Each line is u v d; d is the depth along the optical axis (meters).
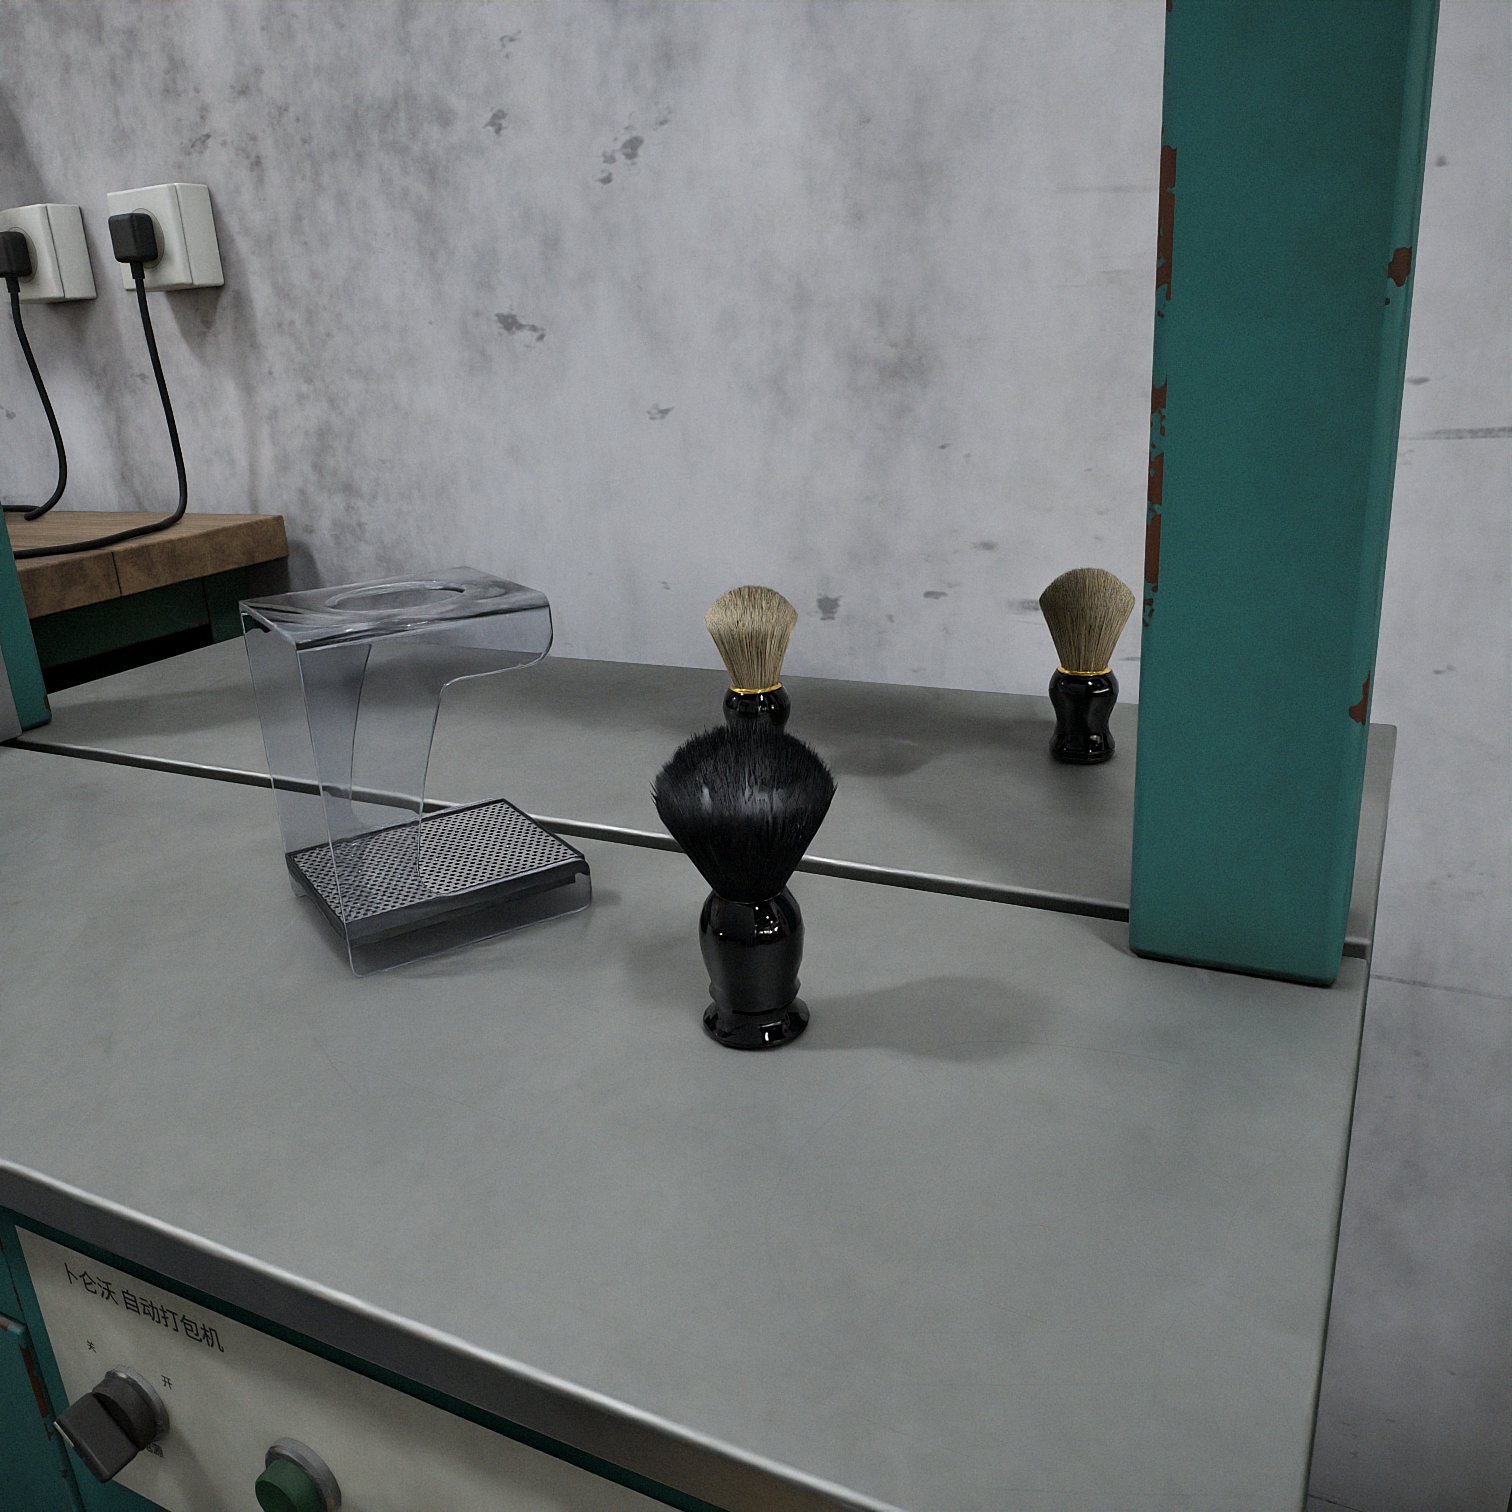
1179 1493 0.268
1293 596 0.420
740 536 1.006
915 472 0.924
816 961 0.500
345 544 1.200
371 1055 0.453
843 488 0.953
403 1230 0.362
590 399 1.029
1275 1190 0.357
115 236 1.119
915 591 0.953
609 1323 0.324
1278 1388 0.292
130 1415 0.420
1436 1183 0.912
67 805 0.724
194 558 1.123
